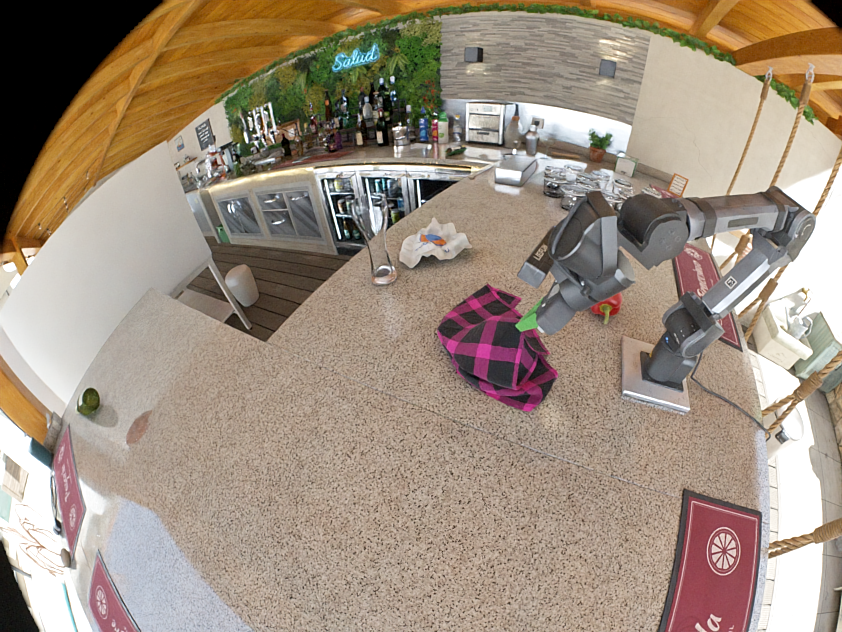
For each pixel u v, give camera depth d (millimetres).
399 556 374
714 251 1861
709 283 812
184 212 945
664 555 378
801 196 1069
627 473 456
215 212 2514
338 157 1603
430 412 505
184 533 329
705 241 1040
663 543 389
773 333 1767
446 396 524
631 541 394
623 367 568
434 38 1162
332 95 1666
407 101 1672
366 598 335
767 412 665
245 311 1987
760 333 2008
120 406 445
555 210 1001
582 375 564
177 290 1132
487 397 527
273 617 293
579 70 1187
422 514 411
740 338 675
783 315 1847
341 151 1753
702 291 776
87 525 232
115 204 464
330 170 1653
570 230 285
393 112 1690
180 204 891
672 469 460
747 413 525
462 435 485
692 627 302
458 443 477
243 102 1634
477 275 724
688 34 662
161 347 572
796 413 1116
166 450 409
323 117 1888
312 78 1487
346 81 1547
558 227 303
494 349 503
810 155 780
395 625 318
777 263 296
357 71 1419
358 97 1599
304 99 1694
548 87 1369
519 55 1206
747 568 343
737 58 565
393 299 664
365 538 384
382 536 388
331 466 440
